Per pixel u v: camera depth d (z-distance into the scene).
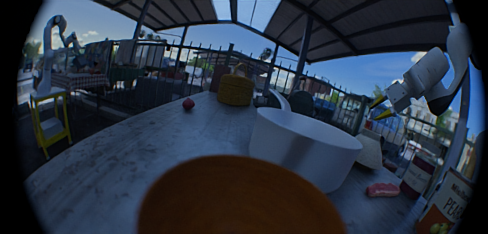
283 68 1.536
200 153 0.193
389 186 0.157
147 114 0.269
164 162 0.145
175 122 0.276
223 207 0.097
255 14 6.689
